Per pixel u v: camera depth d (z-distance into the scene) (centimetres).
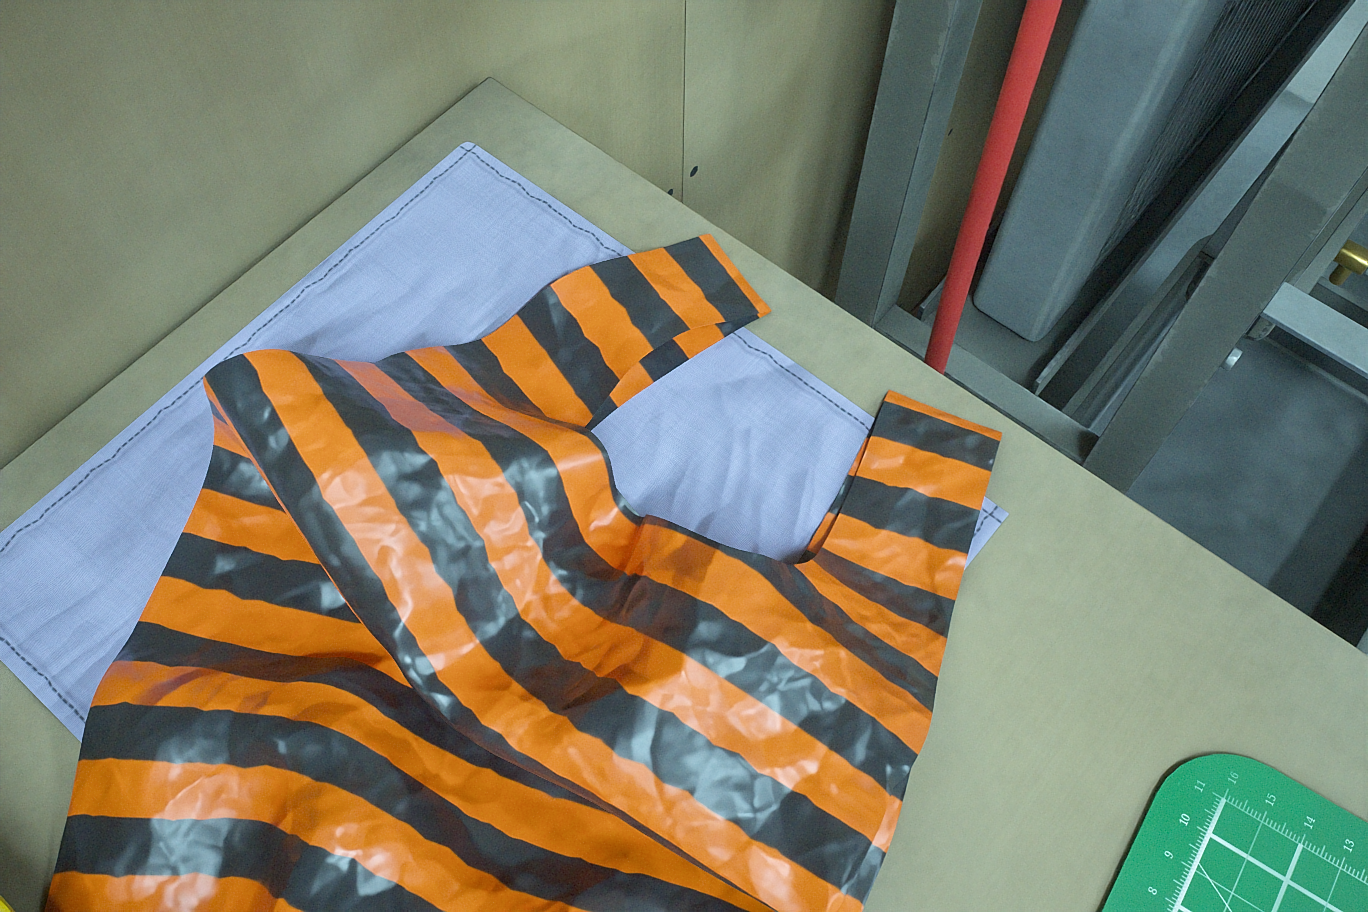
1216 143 116.9
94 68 38.1
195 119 42.5
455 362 44.8
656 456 44.6
